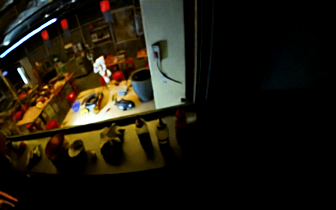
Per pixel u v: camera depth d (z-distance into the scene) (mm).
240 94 680
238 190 779
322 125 213
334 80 169
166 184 1363
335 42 150
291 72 324
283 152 386
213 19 425
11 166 477
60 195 740
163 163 509
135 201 1417
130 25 5908
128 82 2285
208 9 431
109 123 724
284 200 347
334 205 145
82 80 4724
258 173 560
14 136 678
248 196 643
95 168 509
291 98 339
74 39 4456
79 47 4409
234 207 826
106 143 571
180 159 512
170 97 1202
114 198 873
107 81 2315
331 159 177
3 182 686
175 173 1351
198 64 588
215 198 1283
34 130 2423
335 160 165
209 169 1311
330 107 186
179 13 733
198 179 1462
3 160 447
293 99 329
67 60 4881
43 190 746
